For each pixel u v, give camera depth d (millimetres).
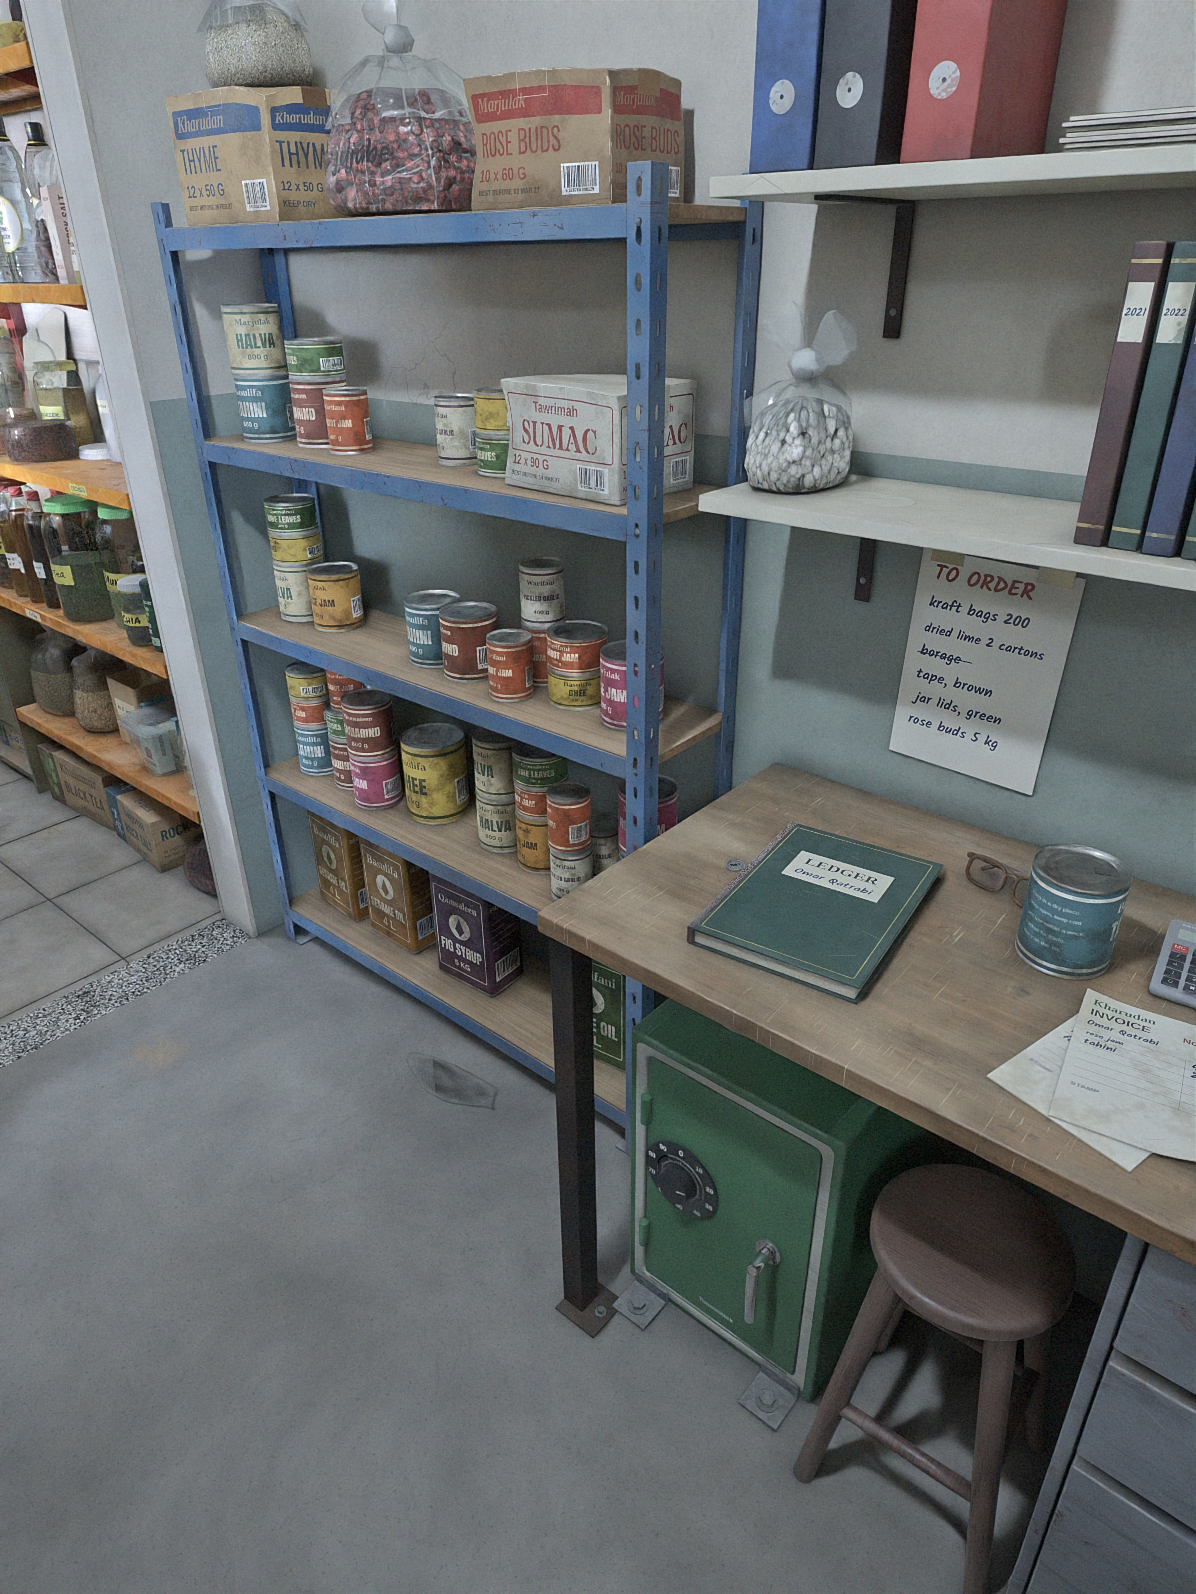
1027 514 1155
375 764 2095
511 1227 1760
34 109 2368
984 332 1213
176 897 2691
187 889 2725
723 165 1347
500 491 1501
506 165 1318
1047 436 1209
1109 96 1054
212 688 2236
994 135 988
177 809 2546
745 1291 1401
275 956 2456
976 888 1308
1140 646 1226
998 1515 1349
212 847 2491
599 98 1215
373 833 2078
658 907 1277
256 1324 1603
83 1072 2109
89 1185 1849
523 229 1296
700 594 1625
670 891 1309
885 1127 1349
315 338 1877
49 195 1961
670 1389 1504
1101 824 1336
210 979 2380
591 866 1810
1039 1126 949
